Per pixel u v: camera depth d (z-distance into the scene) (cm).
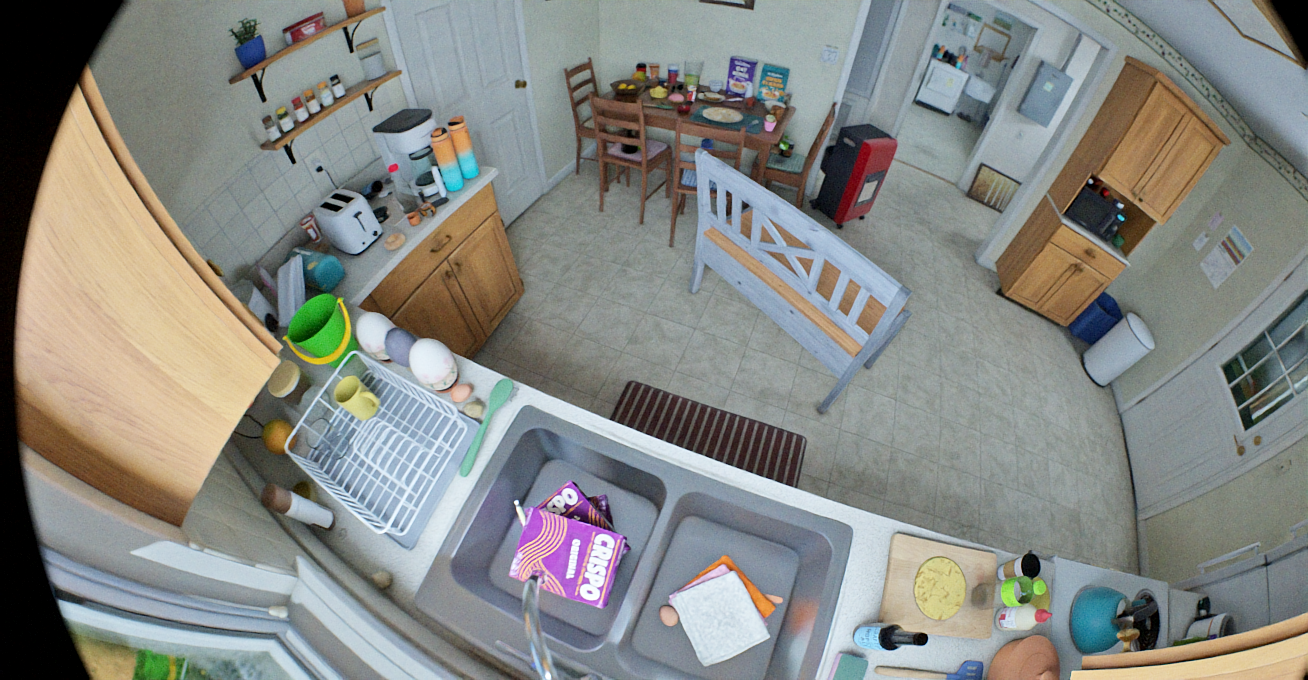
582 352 210.7
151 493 20.9
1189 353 159.7
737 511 87.7
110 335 14.4
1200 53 66.1
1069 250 211.4
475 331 185.6
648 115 224.9
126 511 15.9
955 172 403.0
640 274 246.0
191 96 46.3
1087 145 171.9
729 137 189.1
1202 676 11.4
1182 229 169.6
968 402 215.7
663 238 267.0
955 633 67.8
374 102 123.2
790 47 223.2
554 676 42.0
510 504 91.3
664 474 86.9
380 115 129.9
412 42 123.7
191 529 27.1
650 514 99.5
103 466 13.5
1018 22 397.8
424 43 130.6
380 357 90.2
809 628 72.1
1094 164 165.4
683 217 282.2
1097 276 212.1
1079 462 197.5
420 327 147.1
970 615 70.0
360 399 77.1
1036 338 256.3
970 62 498.6
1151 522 159.4
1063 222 199.7
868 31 286.0
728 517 93.2
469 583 73.6
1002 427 207.9
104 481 13.4
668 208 287.0
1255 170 86.3
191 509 30.7
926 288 268.4
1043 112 259.1
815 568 84.7
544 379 199.6
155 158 43.2
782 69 227.9
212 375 30.7
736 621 82.5
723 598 85.0
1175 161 122.1
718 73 256.1
